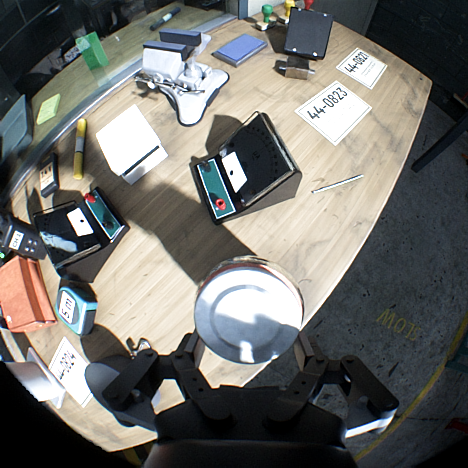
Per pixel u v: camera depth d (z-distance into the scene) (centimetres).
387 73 54.5
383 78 53.0
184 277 26.1
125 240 27.4
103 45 53.4
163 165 34.9
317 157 38.5
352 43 60.5
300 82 48.2
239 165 30.0
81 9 143.5
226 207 30.6
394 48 187.5
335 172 37.3
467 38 126.4
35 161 29.7
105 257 24.3
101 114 39.2
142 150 30.0
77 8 138.3
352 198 35.0
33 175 28.8
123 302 22.0
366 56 57.3
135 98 42.2
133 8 200.6
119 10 186.5
